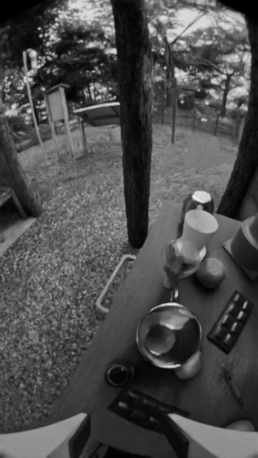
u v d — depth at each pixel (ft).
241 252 0.970
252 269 0.941
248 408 0.290
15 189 4.371
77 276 3.349
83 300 2.913
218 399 0.418
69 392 0.510
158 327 0.788
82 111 6.749
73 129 21.588
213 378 0.526
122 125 1.794
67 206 5.249
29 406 1.169
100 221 4.563
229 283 0.936
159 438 0.289
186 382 0.543
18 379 1.560
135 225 3.172
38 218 4.898
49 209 5.231
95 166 7.954
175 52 16.511
